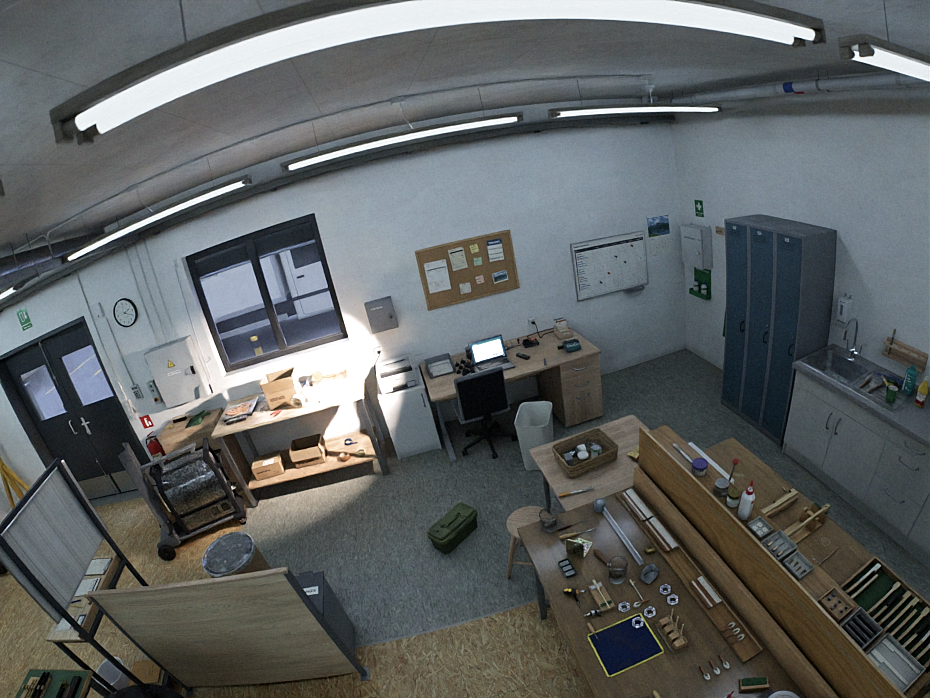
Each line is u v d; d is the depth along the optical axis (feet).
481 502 11.762
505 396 12.701
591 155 13.437
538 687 6.583
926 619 2.984
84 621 5.221
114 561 6.810
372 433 12.995
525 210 13.718
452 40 4.546
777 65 6.318
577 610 5.330
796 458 9.796
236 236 12.067
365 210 12.703
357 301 13.671
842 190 7.688
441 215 13.246
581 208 14.059
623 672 4.275
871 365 7.948
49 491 5.603
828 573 4.336
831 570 4.352
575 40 5.150
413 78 6.282
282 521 12.277
